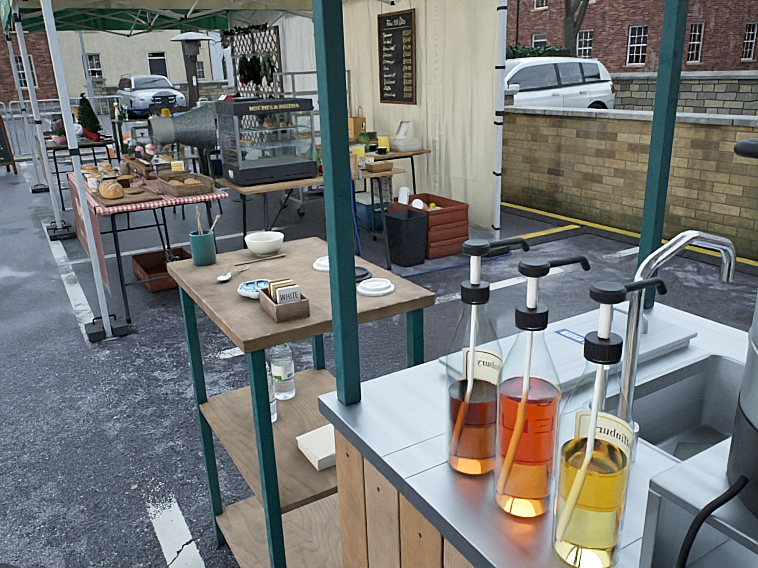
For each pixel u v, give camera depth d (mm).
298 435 1681
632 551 705
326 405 1038
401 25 5530
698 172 4743
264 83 8352
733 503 582
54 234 5952
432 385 1086
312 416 1770
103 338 3638
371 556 1019
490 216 5086
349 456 1018
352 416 1000
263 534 1902
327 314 1337
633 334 806
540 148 6093
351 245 956
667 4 1194
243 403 1854
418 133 5743
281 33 7871
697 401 1173
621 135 5268
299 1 6712
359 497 1015
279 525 1413
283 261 1719
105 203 3617
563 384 1032
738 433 587
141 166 4504
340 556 1804
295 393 1900
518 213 6211
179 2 6135
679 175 4882
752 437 557
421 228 4695
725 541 714
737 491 563
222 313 1366
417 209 4892
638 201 5250
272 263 1705
